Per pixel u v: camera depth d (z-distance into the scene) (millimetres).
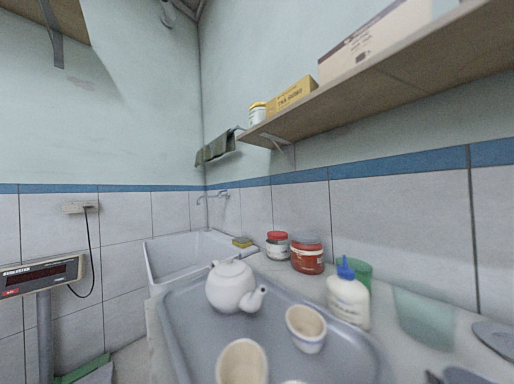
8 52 641
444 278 291
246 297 262
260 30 664
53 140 711
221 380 161
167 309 289
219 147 811
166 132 1042
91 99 803
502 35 179
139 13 966
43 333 621
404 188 330
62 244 716
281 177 600
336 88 263
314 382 173
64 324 709
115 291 832
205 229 1121
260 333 236
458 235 277
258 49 679
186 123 1138
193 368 191
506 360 191
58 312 699
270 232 535
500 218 244
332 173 447
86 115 788
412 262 324
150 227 955
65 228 724
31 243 658
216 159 1055
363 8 375
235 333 237
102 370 671
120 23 899
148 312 290
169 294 324
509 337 219
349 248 419
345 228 425
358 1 382
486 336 217
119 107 879
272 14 607
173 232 1044
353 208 407
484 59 213
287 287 326
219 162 1020
